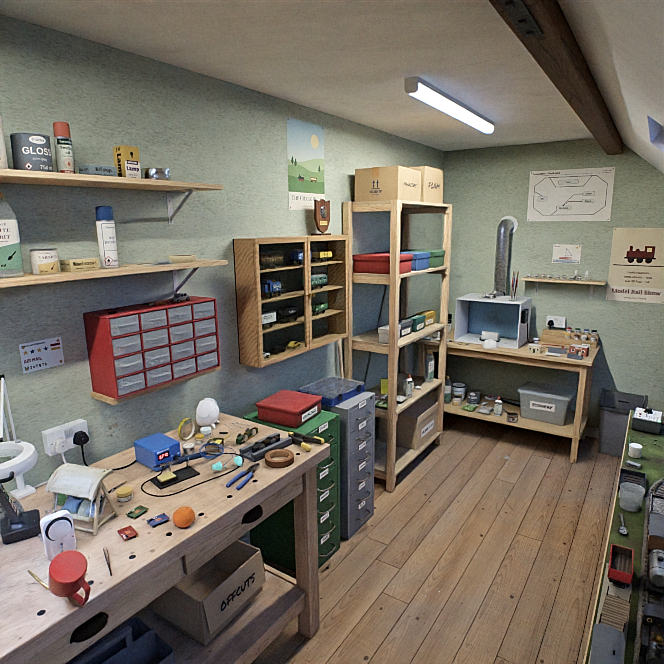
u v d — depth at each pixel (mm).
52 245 1608
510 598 2281
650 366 3681
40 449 1652
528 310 3785
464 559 2564
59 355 1671
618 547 1371
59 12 1400
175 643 1761
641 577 1323
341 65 1948
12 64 1437
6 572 1203
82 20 1463
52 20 1453
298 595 1999
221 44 1699
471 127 3218
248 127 2288
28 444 1181
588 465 3543
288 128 2523
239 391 2452
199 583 2065
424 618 2175
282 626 1919
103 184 1605
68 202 1635
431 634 2086
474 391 4202
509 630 2096
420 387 3550
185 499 1542
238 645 1753
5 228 1354
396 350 3018
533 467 3532
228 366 2367
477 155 4113
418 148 3831
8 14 1397
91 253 1725
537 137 3584
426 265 3298
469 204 4233
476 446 3887
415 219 3933
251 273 2265
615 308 3744
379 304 3588
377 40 1682
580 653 1965
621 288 3693
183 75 1952
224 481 1651
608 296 3755
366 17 1491
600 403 3654
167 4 1376
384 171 2885
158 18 1469
